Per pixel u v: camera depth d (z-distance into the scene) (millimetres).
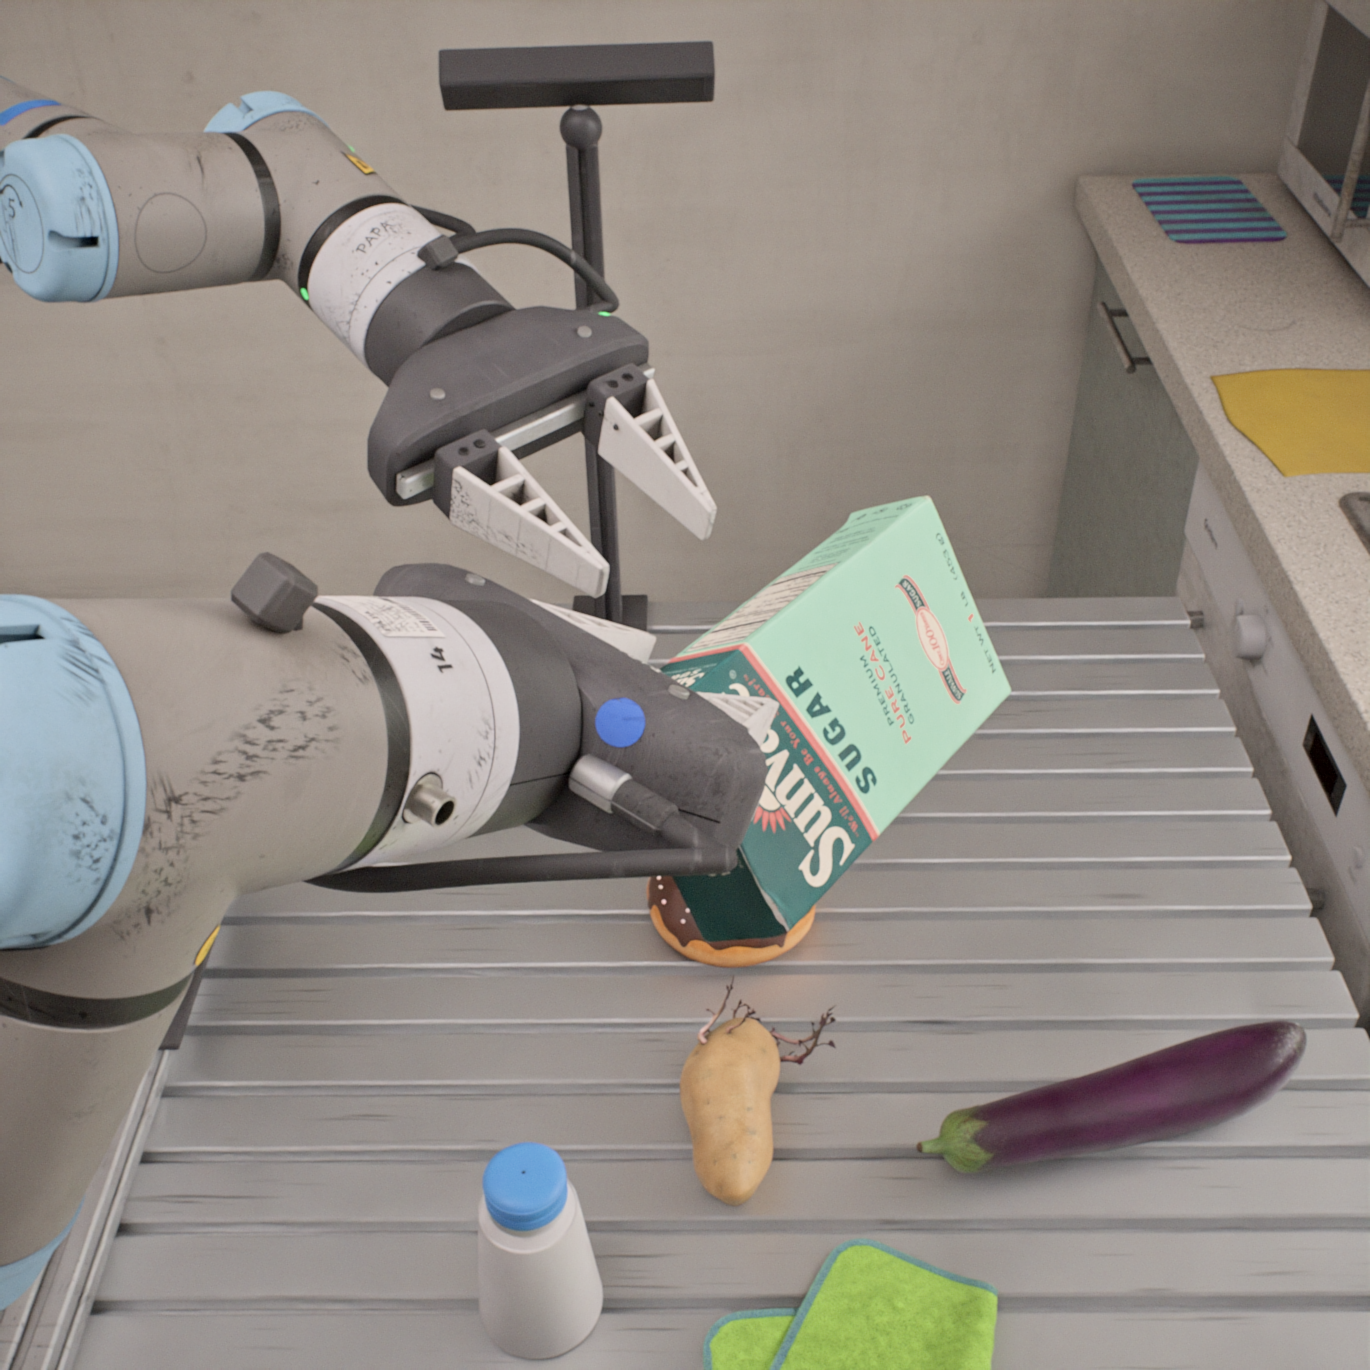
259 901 1000
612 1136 855
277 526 2340
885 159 1988
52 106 650
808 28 1890
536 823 407
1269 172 1993
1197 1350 752
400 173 2006
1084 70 1917
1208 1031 905
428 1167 841
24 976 287
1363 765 1120
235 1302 785
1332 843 1237
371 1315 774
